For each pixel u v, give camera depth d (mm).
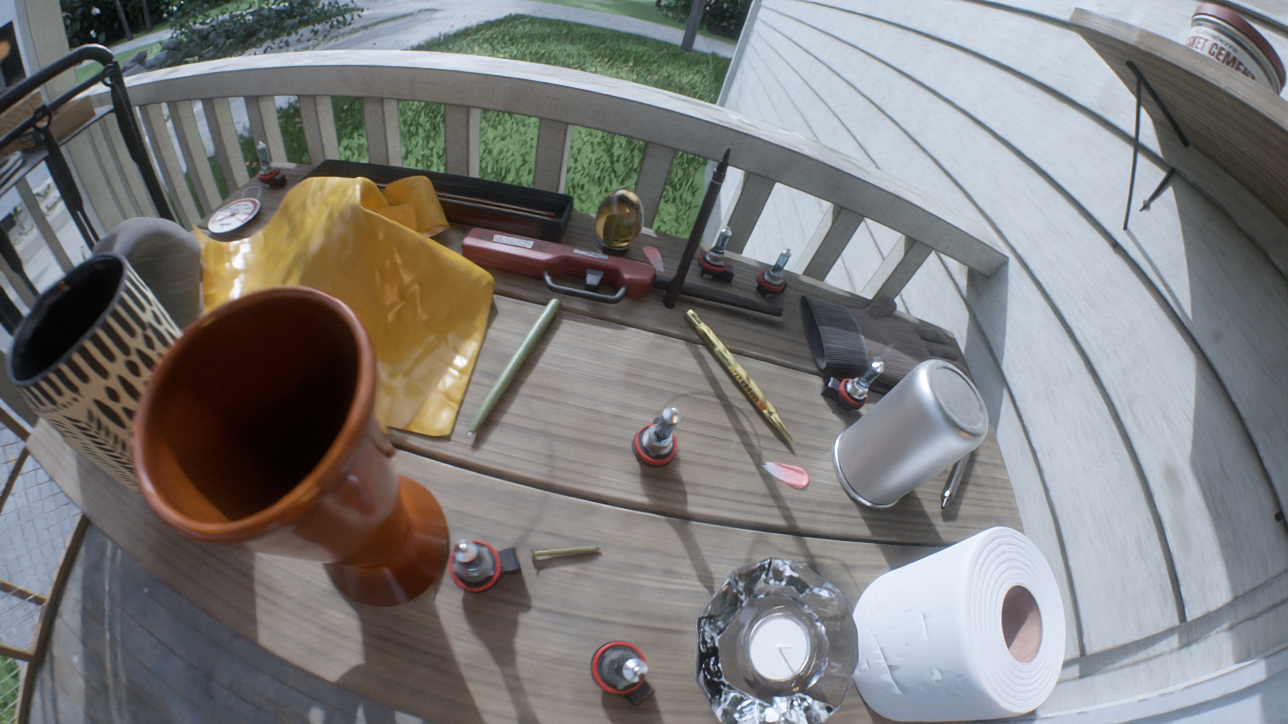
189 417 89
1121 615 168
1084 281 289
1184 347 172
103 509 128
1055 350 323
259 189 329
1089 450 258
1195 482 140
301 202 285
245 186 348
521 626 190
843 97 960
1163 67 101
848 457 286
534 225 371
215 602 139
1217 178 123
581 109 373
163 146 403
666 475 266
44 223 316
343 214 237
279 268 271
